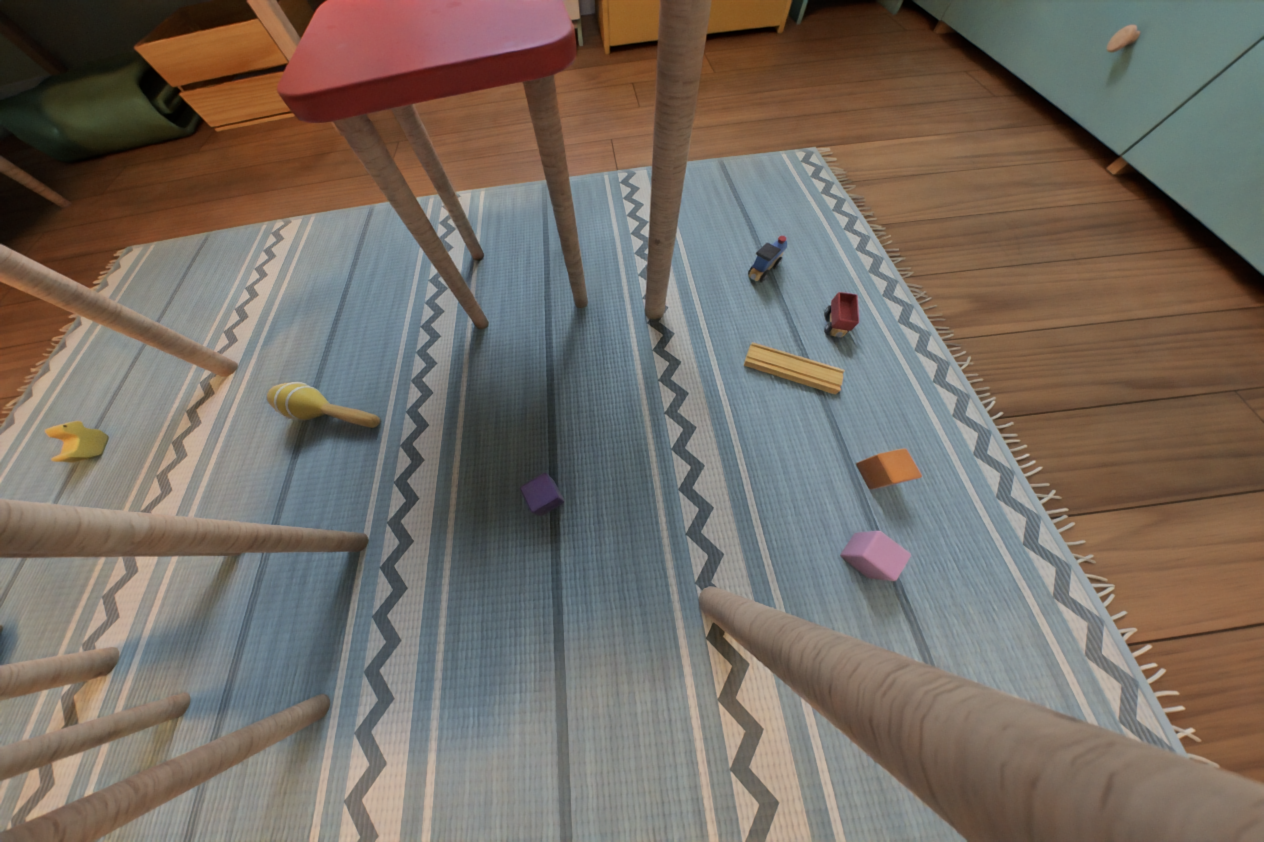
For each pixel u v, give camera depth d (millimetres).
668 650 323
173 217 703
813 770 281
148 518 206
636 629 332
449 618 348
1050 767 55
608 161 665
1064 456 374
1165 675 290
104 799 180
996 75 715
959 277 489
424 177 688
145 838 290
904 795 270
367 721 317
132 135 816
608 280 526
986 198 554
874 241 523
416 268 569
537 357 474
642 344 471
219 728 321
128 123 788
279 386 416
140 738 321
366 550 382
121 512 196
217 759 231
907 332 450
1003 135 623
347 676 333
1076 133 615
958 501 359
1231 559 321
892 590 330
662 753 292
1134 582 320
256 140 816
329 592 366
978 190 564
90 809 174
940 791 71
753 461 393
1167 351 418
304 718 297
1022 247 505
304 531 310
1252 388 391
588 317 497
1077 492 358
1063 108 598
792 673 140
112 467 451
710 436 409
